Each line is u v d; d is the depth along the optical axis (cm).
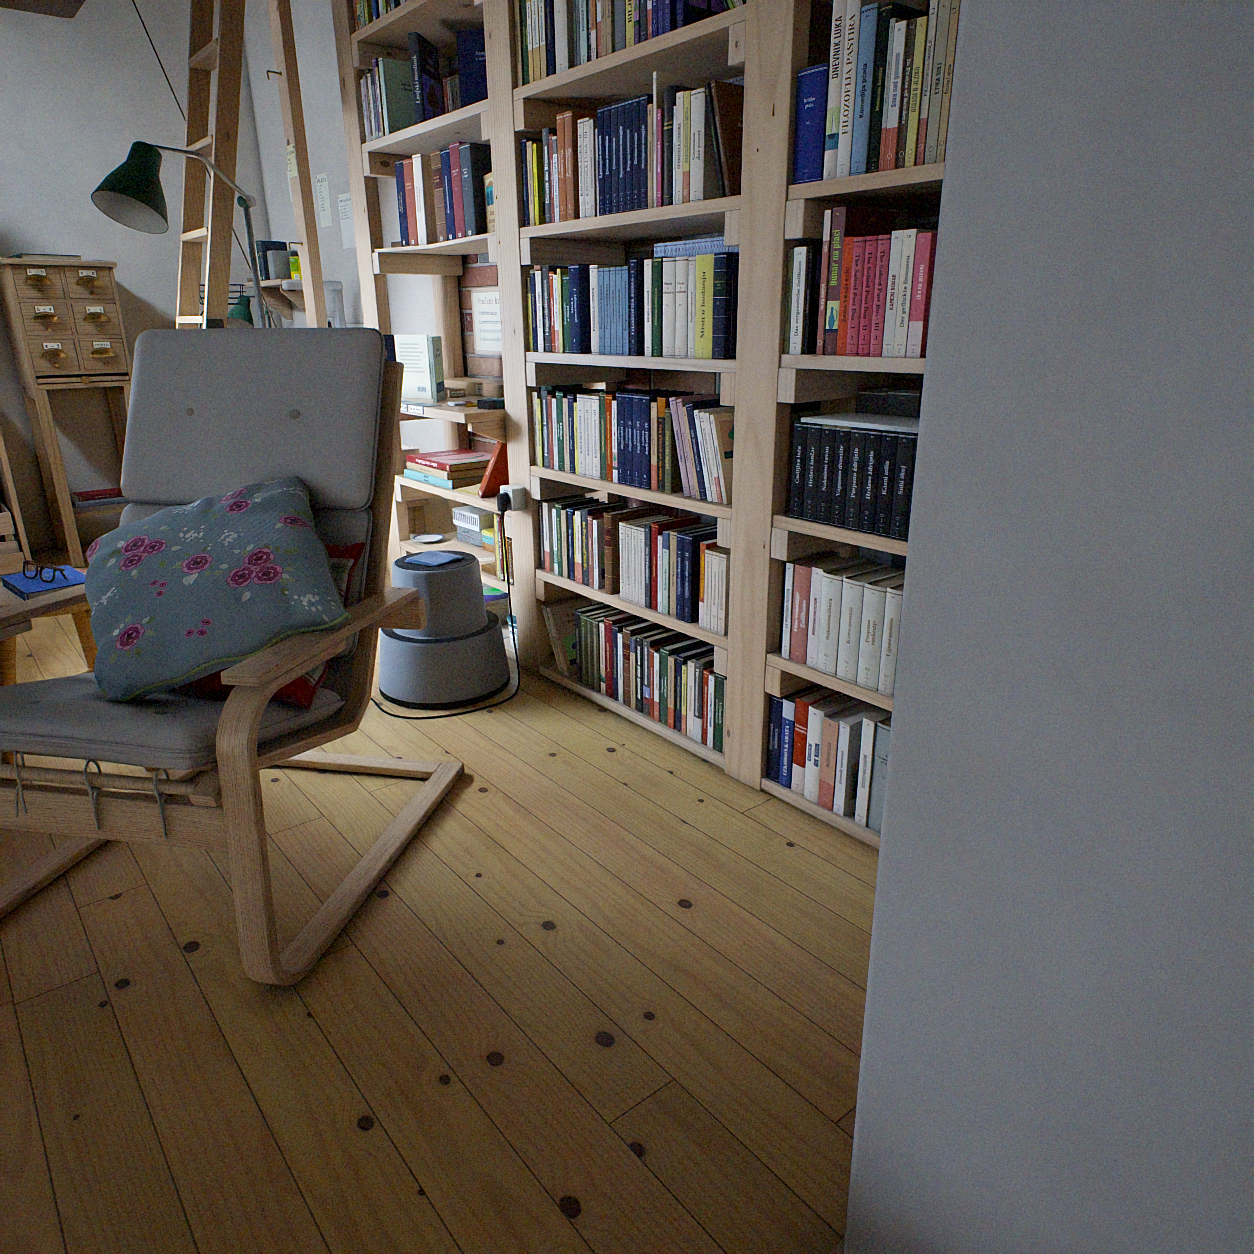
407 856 180.7
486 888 170.3
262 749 146.5
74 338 375.0
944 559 64.8
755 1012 139.4
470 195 250.5
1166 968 58.5
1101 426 54.5
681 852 181.0
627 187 198.0
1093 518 56.0
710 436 194.5
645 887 170.0
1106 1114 64.1
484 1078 127.9
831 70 153.0
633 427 213.8
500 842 185.2
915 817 71.8
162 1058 132.3
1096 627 57.3
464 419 247.4
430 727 237.7
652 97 188.7
